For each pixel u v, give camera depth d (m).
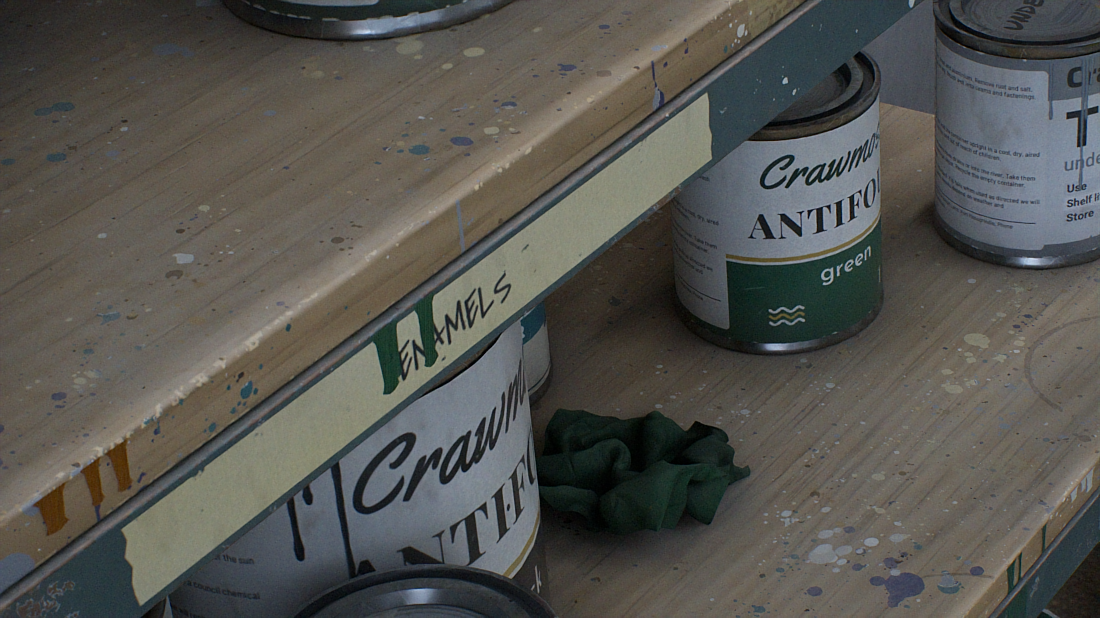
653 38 0.729
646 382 1.215
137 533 0.578
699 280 1.226
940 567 1.069
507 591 0.874
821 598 1.057
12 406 0.582
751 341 1.225
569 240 0.701
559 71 0.715
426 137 0.686
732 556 1.088
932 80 1.822
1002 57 1.219
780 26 0.774
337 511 0.888
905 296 1.264
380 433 0.878
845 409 1.180
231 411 0.599
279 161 0.680
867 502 1.114
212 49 0.748
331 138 0.690
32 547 0.552
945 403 1.177
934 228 1.322
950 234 1.302
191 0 0.782
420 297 0.649
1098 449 1.135
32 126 0.712
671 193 0.743
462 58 0.728
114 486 0.570
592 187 0.704
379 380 0.642
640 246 1.331
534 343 1.192
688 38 0.732
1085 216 1.263
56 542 0.559
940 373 1.200
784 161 1.167
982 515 1.098
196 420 0.589
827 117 1.163
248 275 0.627
